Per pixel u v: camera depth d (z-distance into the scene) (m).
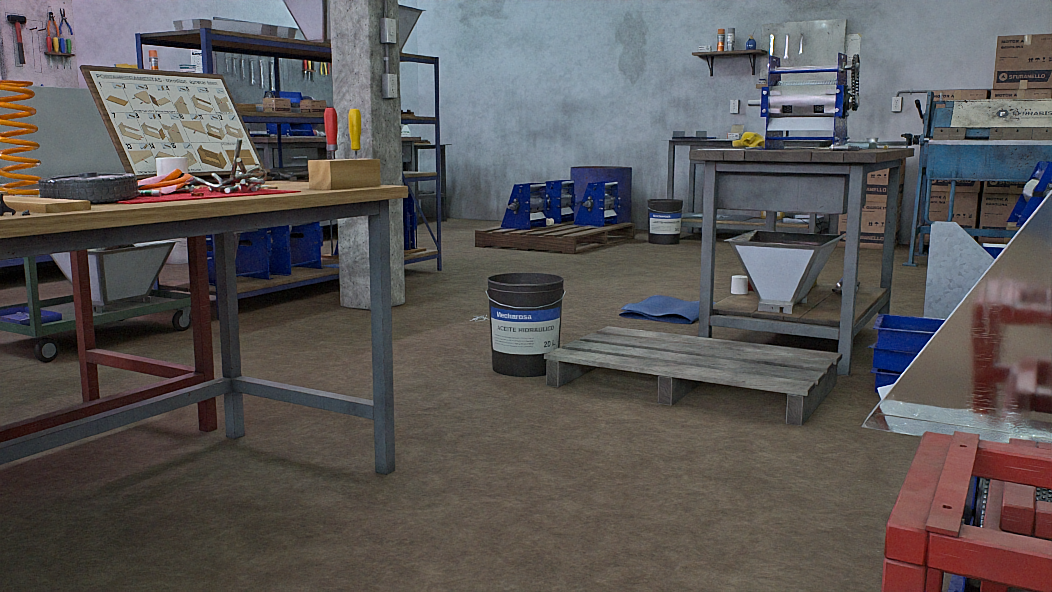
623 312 4.535
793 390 2.845
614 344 3.472
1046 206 1.548
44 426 2.316
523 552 1.992
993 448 1.147
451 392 3.219
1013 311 1.598
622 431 2.800
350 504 2.248
